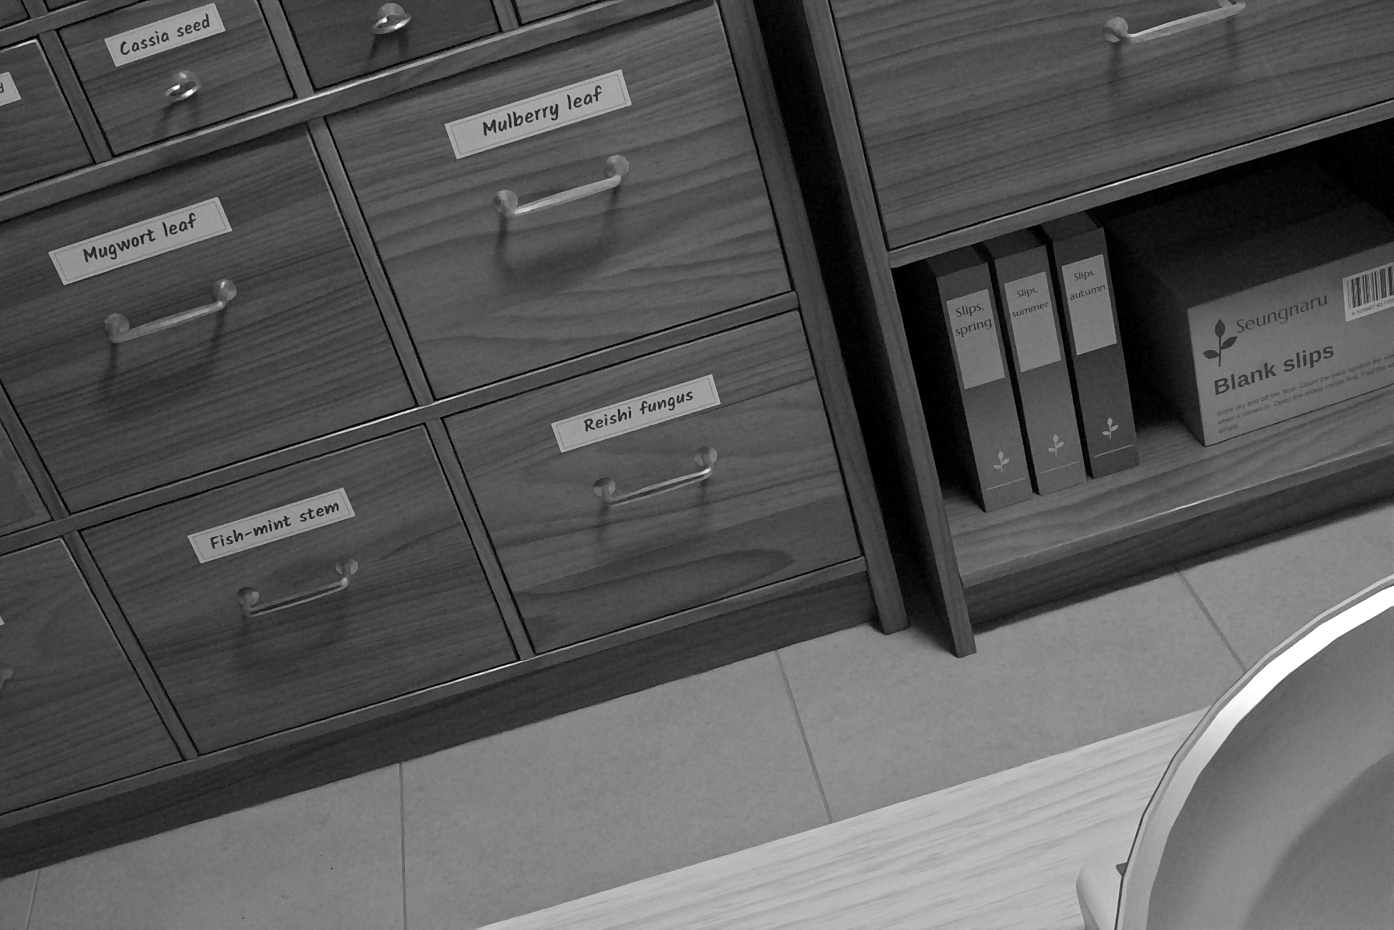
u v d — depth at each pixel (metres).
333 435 1.821
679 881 0.603
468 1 1.619
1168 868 0.359
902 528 2.156
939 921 0.559
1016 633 1.989
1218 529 1.996
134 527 1.843
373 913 1.887
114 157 1.648
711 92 1.694
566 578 1.947
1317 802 0.400
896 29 1.608
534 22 1.641
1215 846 0.376
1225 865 0.378
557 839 1.909
